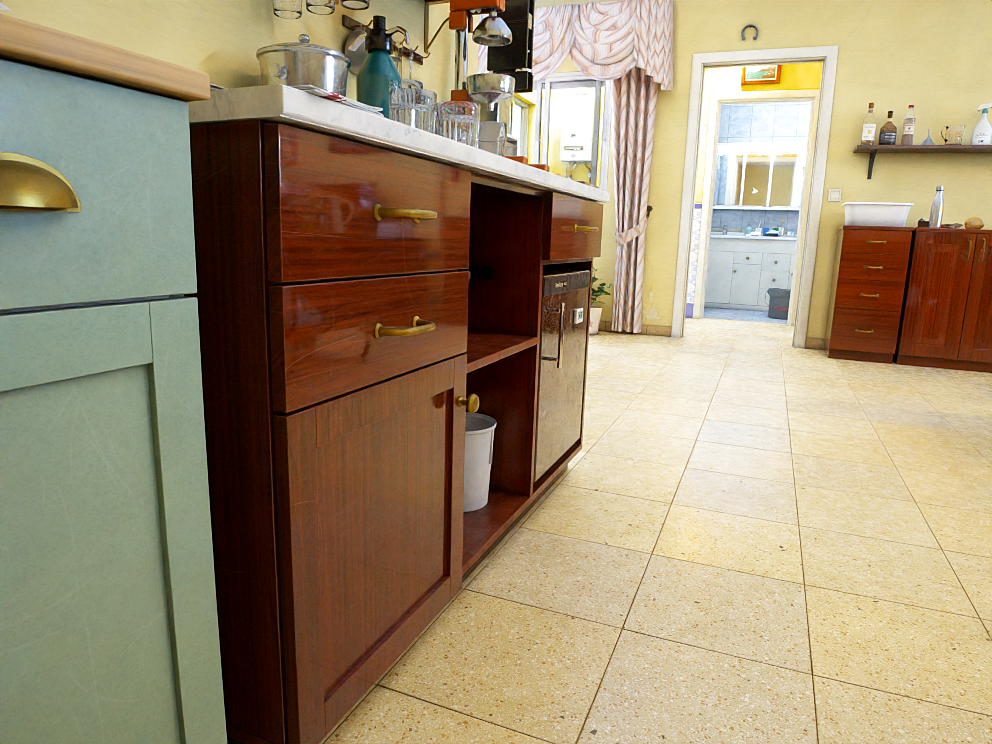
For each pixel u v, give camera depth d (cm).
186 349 61.5
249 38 118.2
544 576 141.2
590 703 102.2
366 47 131.0
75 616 54.2
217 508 76.9
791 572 145.4
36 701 51.5
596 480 199.2
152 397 59.0
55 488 51.6
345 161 75.5
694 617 126.9
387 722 96.8
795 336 477.0
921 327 407.5
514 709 100.4
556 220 151.0
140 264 55.9
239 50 116.4
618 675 109.1
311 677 79.6
